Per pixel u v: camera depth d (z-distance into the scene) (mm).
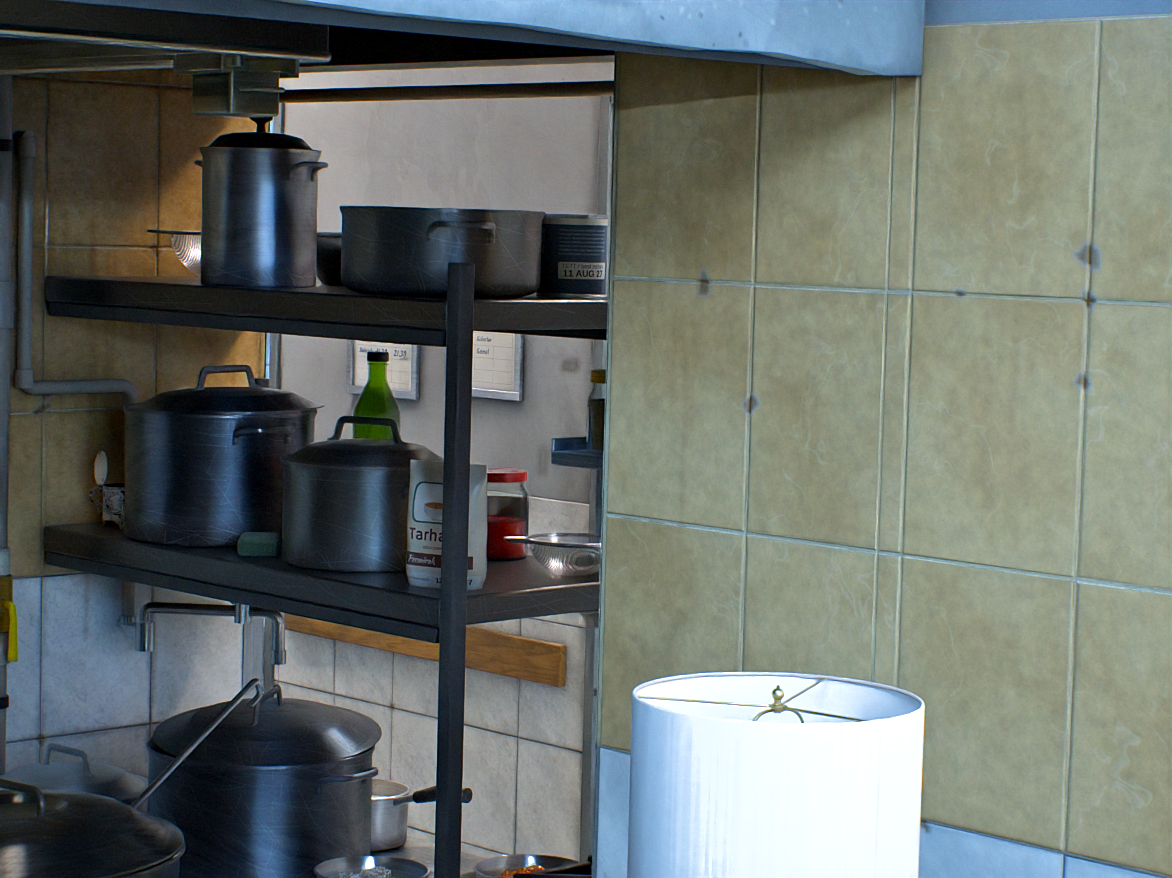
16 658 4085
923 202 2613
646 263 2892
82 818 3305
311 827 3807
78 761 4299
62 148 4189
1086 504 2486
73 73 4193
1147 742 2447
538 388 5627
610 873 2969
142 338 4322
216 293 3850
